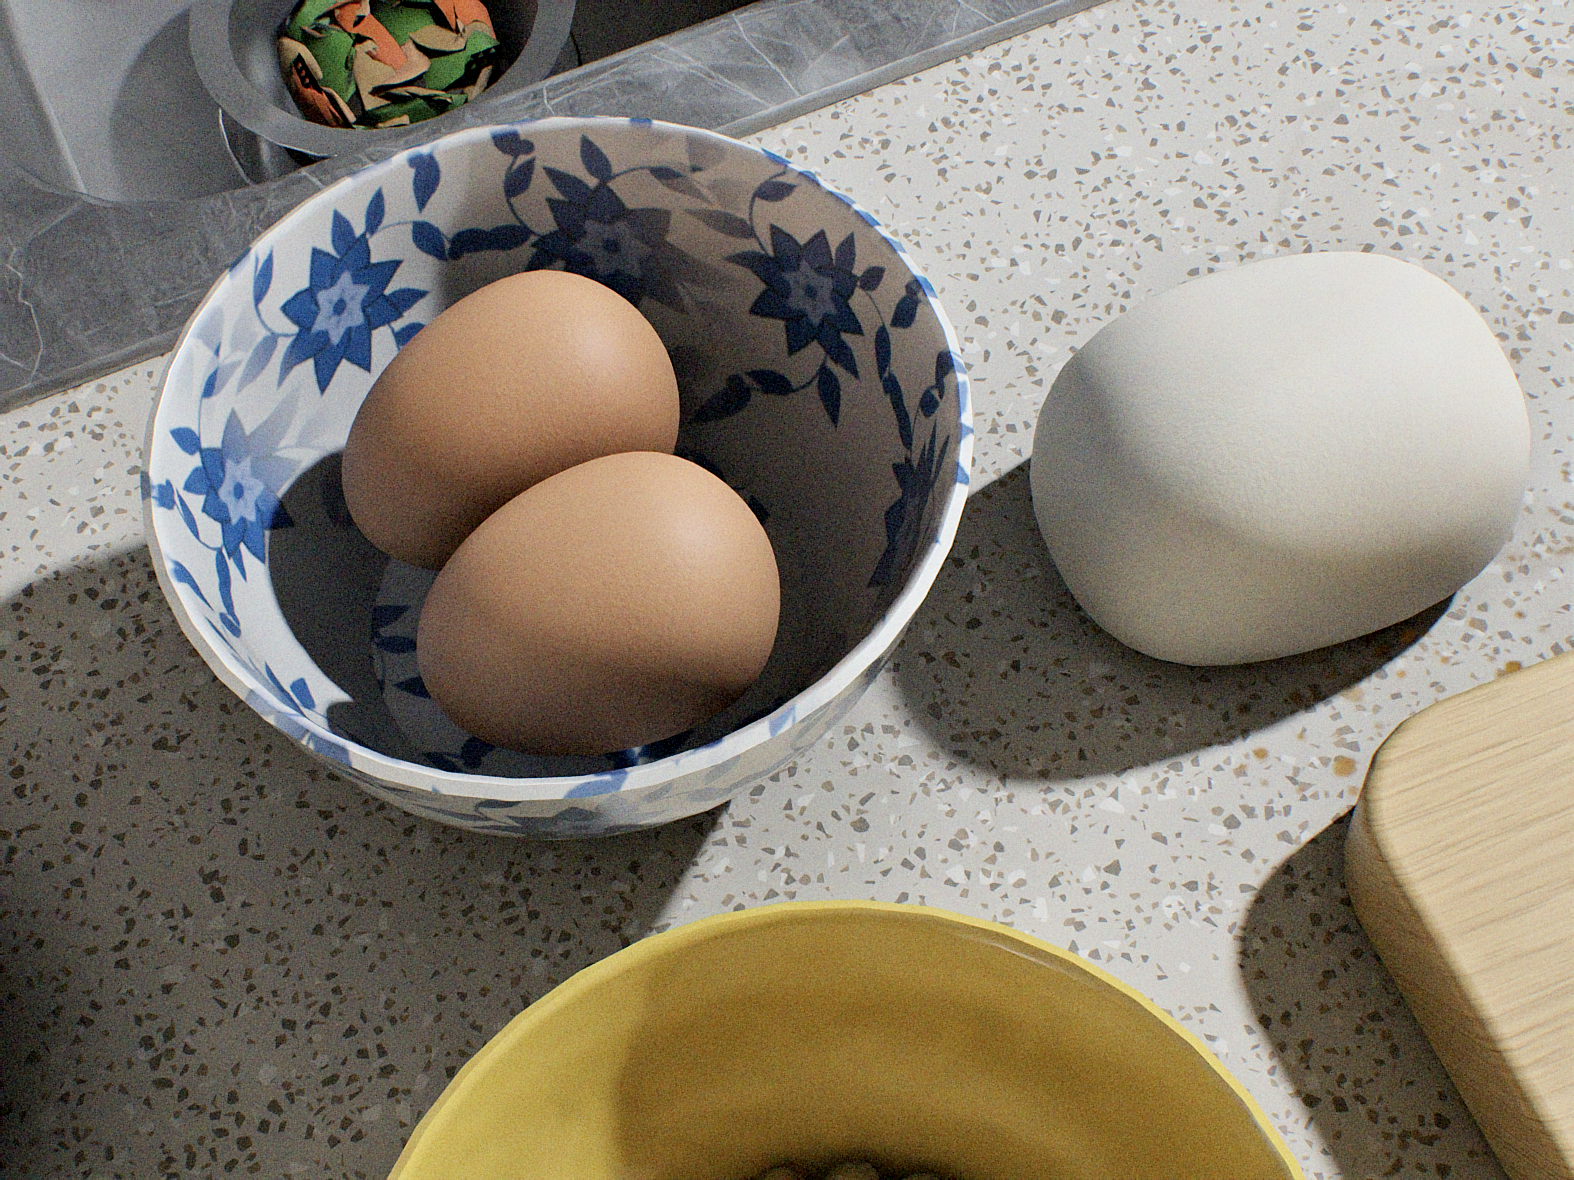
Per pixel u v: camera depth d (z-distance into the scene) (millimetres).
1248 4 520
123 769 449
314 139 740
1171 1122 348
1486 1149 398
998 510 463
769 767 384
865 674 378
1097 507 422
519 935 427
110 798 446
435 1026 420
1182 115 506
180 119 792
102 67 805
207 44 761
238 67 760
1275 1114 403
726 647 387
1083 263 490
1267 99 507
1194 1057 339
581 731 392
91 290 499
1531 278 480
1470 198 491
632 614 382
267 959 428
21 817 445
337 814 441
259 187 510
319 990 425
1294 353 412
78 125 794
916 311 406
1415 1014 405
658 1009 359
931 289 406
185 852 440
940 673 447
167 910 434
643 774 366
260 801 444
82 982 429
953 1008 361
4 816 446
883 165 505
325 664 427
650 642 383
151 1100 417
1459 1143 398
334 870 436
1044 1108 365
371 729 423
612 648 383
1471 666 440
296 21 781
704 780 373
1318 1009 411
